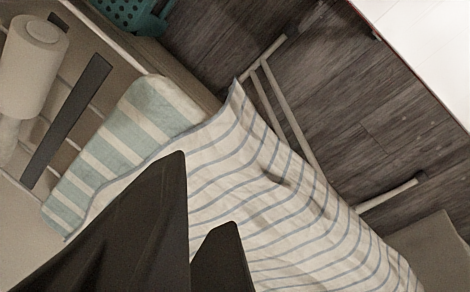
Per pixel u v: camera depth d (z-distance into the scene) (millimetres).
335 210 383
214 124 326
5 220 507
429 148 1167
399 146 1190
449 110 265
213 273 120
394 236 1379
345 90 1130
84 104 362
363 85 1107
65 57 824
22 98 319
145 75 325
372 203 903
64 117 378
